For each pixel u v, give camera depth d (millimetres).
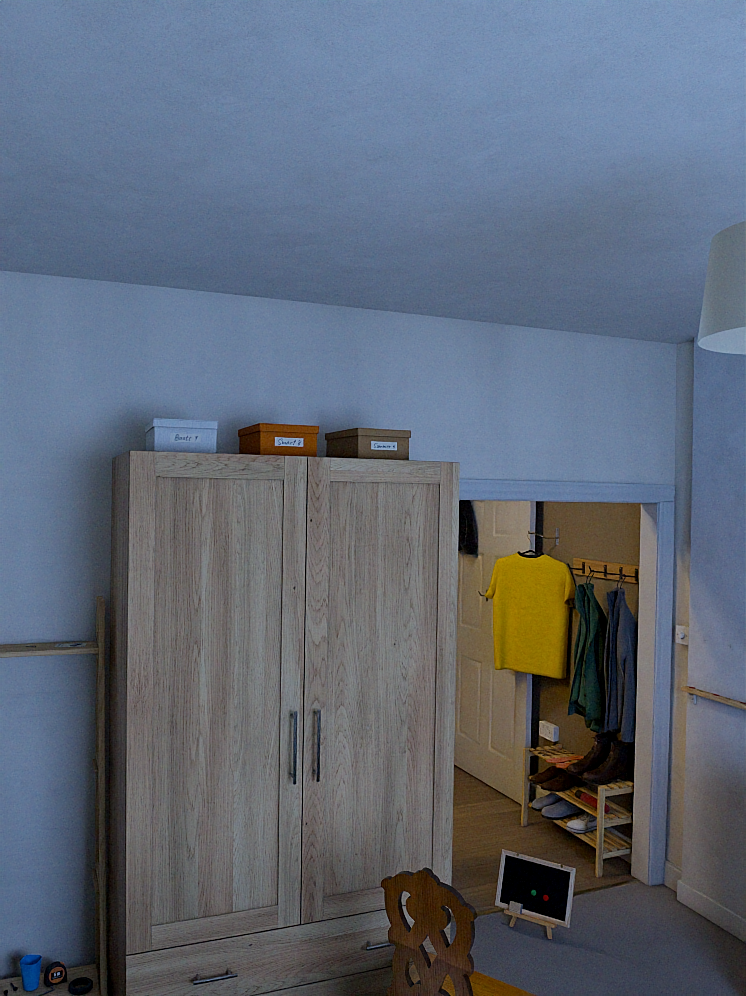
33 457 2876
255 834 2566
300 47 1388
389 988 2240
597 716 4281
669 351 3941
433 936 2124
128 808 2411
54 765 2914
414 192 2055
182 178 1983
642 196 2045
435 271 2774
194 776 2492
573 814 4481
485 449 3563
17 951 2870
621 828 4275
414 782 2773
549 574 4745
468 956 2069
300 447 2783
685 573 3884
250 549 2550
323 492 2630
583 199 2077
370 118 1652
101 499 2965
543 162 1853
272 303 3196
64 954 2931
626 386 3846
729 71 1431
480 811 4875
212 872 2516
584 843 4427
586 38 1342
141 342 3011
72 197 2117
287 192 2069
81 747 2948
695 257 2545
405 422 3417
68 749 2931
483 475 3560
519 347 3622
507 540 5155
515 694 5061
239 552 2537
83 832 2953
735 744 3507
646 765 3964
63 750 2925
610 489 3799
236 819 2543
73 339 2921
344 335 3311
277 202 2141
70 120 1673
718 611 3612
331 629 2654
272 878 2589
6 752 2853
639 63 1415
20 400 2858
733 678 3526
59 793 2921
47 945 2909
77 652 2771
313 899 2633
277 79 1499
